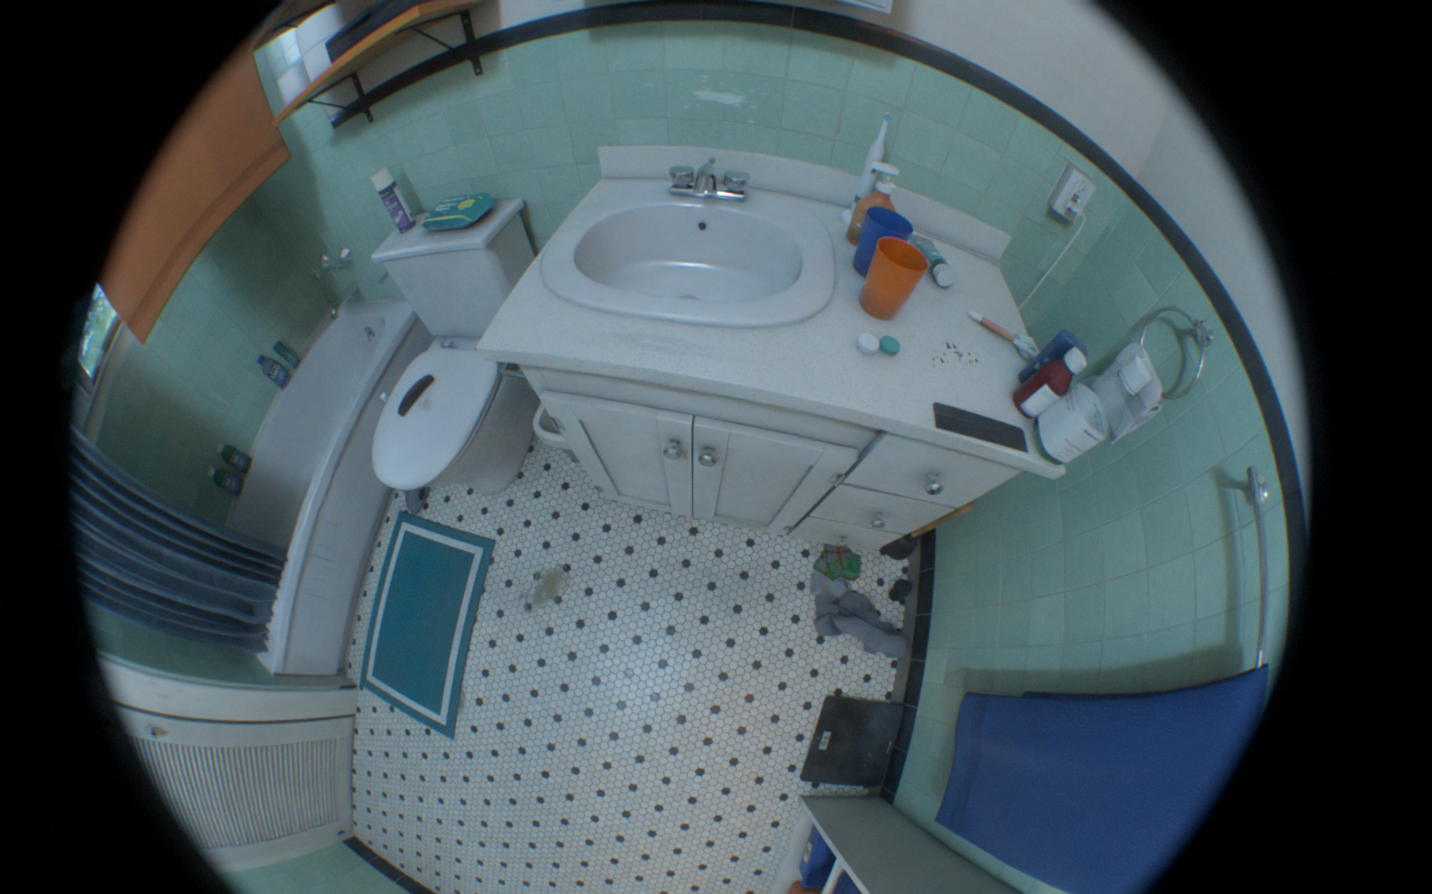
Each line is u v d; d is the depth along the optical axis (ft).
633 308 1.568
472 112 1.647
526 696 3.337
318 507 2.868
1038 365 1.349
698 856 2.637
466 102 1.555
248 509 2.923
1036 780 1.012
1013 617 2.105
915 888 1.090
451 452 2.765
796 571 3.857
